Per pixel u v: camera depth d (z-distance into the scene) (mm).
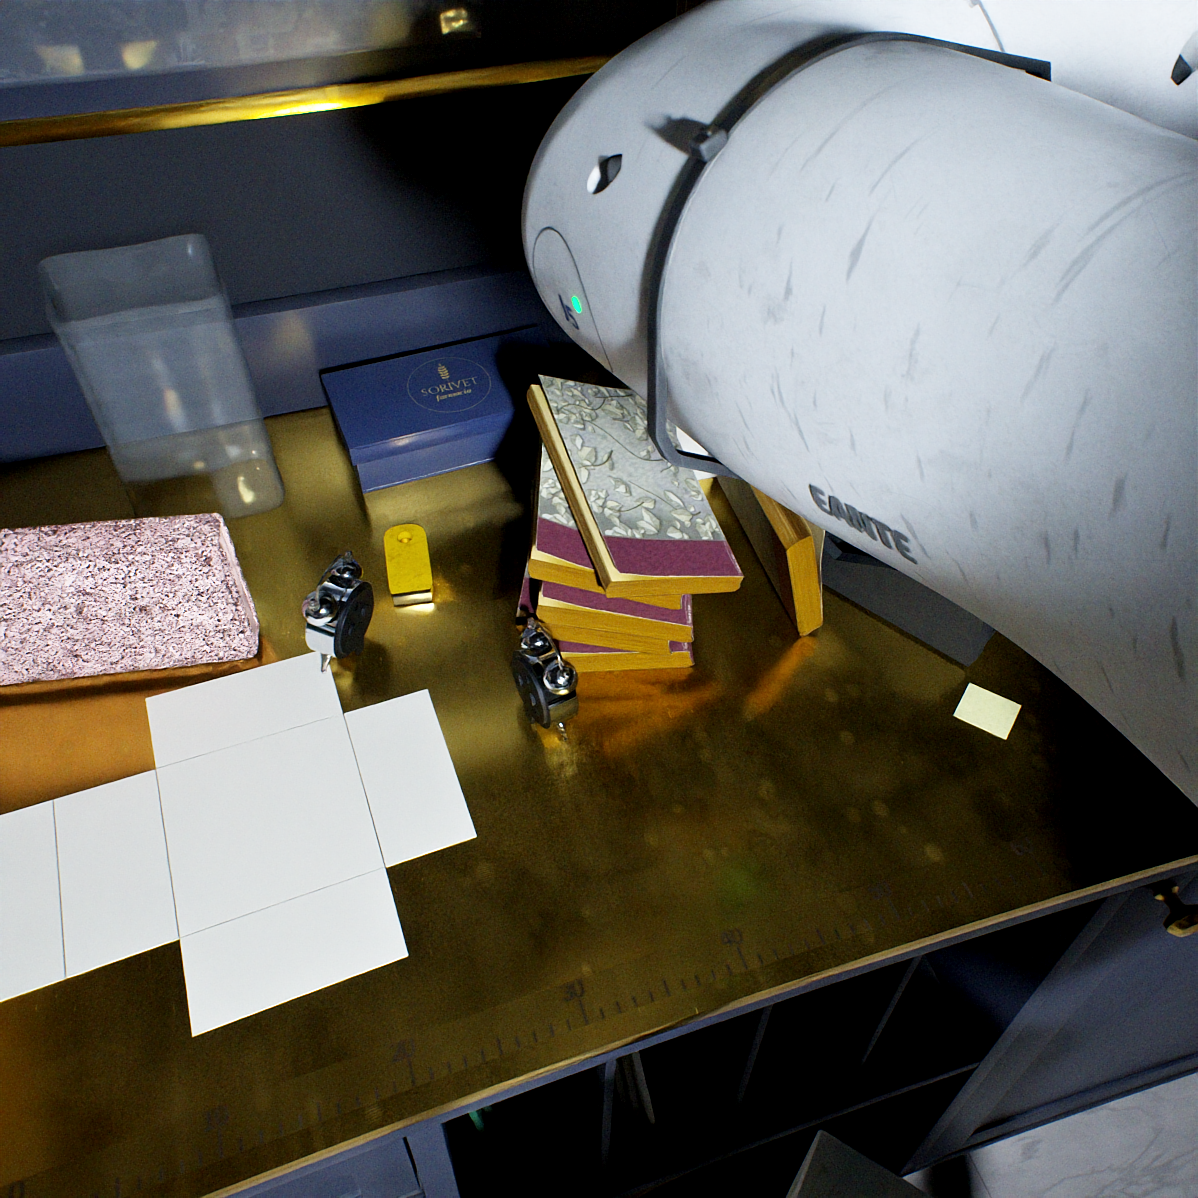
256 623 824
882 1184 615
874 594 840
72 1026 659
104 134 775
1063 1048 1180
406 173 882
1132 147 201
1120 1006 1119
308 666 814
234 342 917
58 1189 609
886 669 824
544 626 754
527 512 916
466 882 714
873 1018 973
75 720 785
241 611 778
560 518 764
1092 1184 1481
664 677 815
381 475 918
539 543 741
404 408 912
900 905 711
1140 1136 1517
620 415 817
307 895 706
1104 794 764
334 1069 645
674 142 267
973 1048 1089
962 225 203
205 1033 656
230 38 760
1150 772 775
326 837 730
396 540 884
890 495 214
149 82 764
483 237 943
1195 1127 1527
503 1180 1011
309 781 755
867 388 212
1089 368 176
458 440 922
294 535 895
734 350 242
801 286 224
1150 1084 1447
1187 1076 1565
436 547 890
